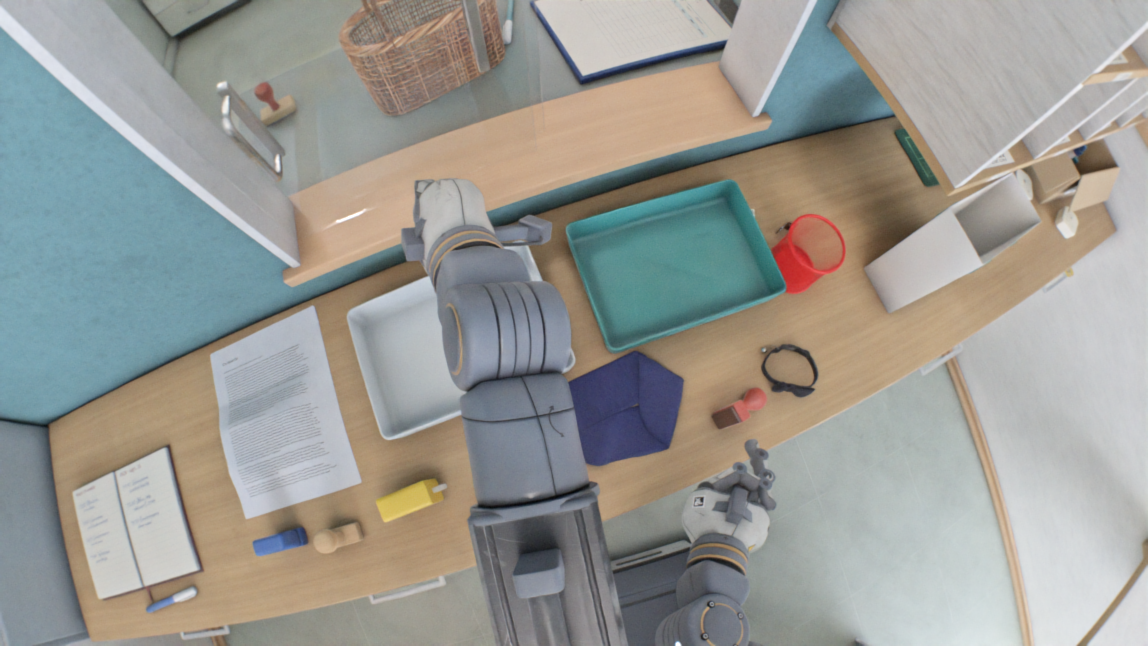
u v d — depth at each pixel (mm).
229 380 640
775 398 643
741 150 749
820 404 640
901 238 714
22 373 444
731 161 743
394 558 581
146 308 497
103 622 513
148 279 451
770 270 659
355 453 617
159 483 581
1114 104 372
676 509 1444
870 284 690
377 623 1327
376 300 626
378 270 692
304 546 580
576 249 694
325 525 589
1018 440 1267
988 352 1345
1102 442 903
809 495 1451
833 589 1361
